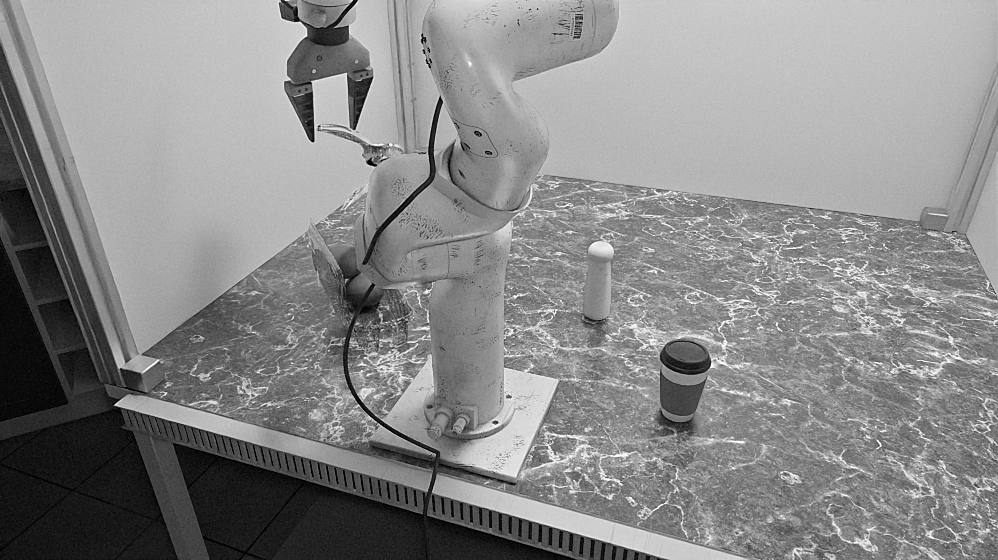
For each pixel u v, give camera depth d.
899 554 0.762
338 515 1.618
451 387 0.882
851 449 0.900
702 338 1.115
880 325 1.146
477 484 0.853
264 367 1.052
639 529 0.793
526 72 0.565
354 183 1.606
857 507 0.817
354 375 1.035
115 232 0.999
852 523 0.797
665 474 0.862
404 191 0.651
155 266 1.080
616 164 1.655
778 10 1.388
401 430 0.915
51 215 0.884
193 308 1.174
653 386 1.010
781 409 0.967
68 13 0.879
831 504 0.821
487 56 0.522
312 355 1.078
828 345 1.098
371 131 1.641
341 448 0.909
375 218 0.680
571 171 1.702
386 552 1.529
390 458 0.887
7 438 2.170
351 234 1.443
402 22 1.623
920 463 0.878
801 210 1.540
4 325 1.979
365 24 1.540
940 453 0.894
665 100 1.545
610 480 0.854
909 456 0.889
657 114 1.566
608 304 1.140
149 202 1.048
